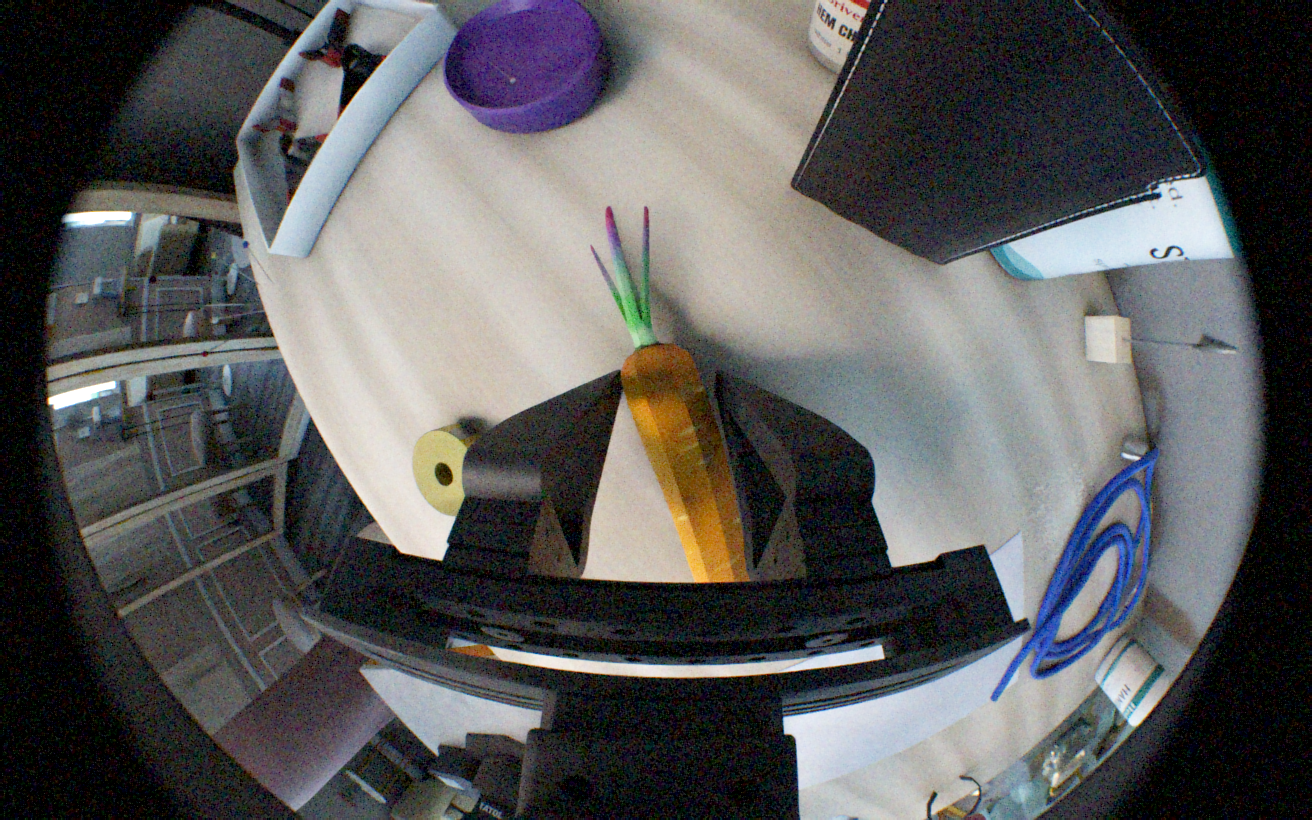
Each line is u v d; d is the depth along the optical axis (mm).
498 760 358
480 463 75
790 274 138
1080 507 123
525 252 153
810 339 141
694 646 75
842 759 176
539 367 161
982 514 138
